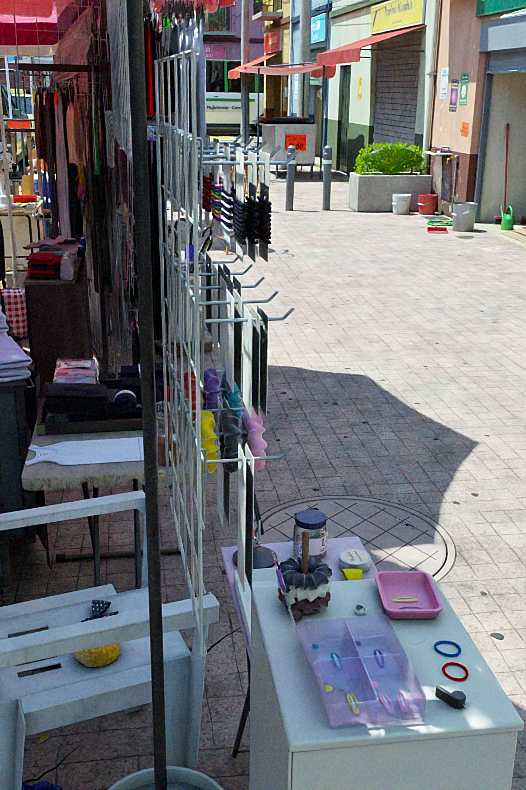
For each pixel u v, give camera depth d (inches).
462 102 463.48
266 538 137.93
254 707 66.88
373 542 137.15
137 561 111.79
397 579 66.81
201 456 45.31
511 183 464.40
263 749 62.39
